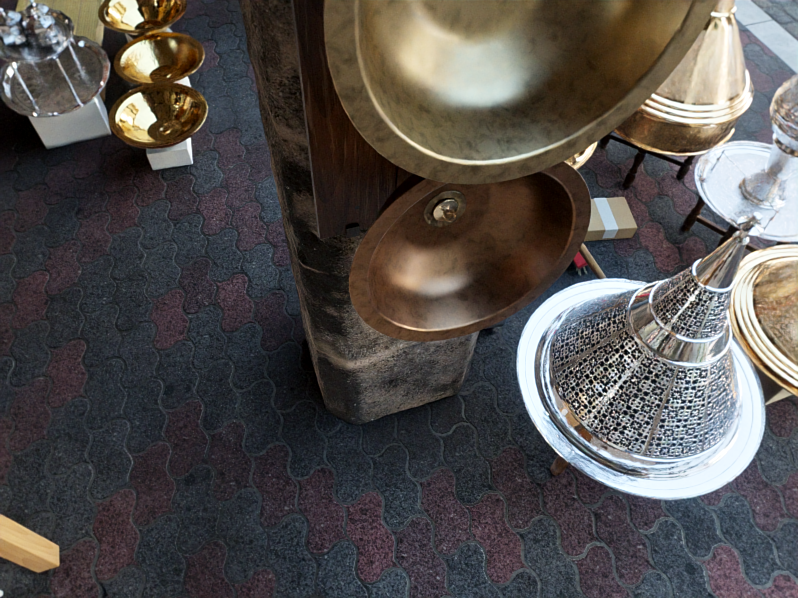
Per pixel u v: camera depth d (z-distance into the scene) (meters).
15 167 2.518
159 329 2.101
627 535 1.751
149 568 1.677
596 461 1.444
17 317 2.116
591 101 0.743
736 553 1.731
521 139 0.753
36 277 2.211
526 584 1.674
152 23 2.858
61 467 1.827
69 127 2.537
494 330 2.126
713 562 1.716
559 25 0.747
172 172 2.519
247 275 2.238
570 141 0.748
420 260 1.111
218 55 2.968
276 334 2.099
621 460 1.420
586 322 1.489
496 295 1.127
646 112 2.151
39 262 2.249
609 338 1.383
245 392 1.976
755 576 1.696
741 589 1.677
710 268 1.165
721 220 2.432
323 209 1.044
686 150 2.224
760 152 2.205
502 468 1.852
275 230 2.357
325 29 0.548
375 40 0.663
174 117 2.511
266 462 1.849
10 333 2.081
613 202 2.388
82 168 2.521
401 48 0.698
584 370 1.429
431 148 0.698
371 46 0.654
